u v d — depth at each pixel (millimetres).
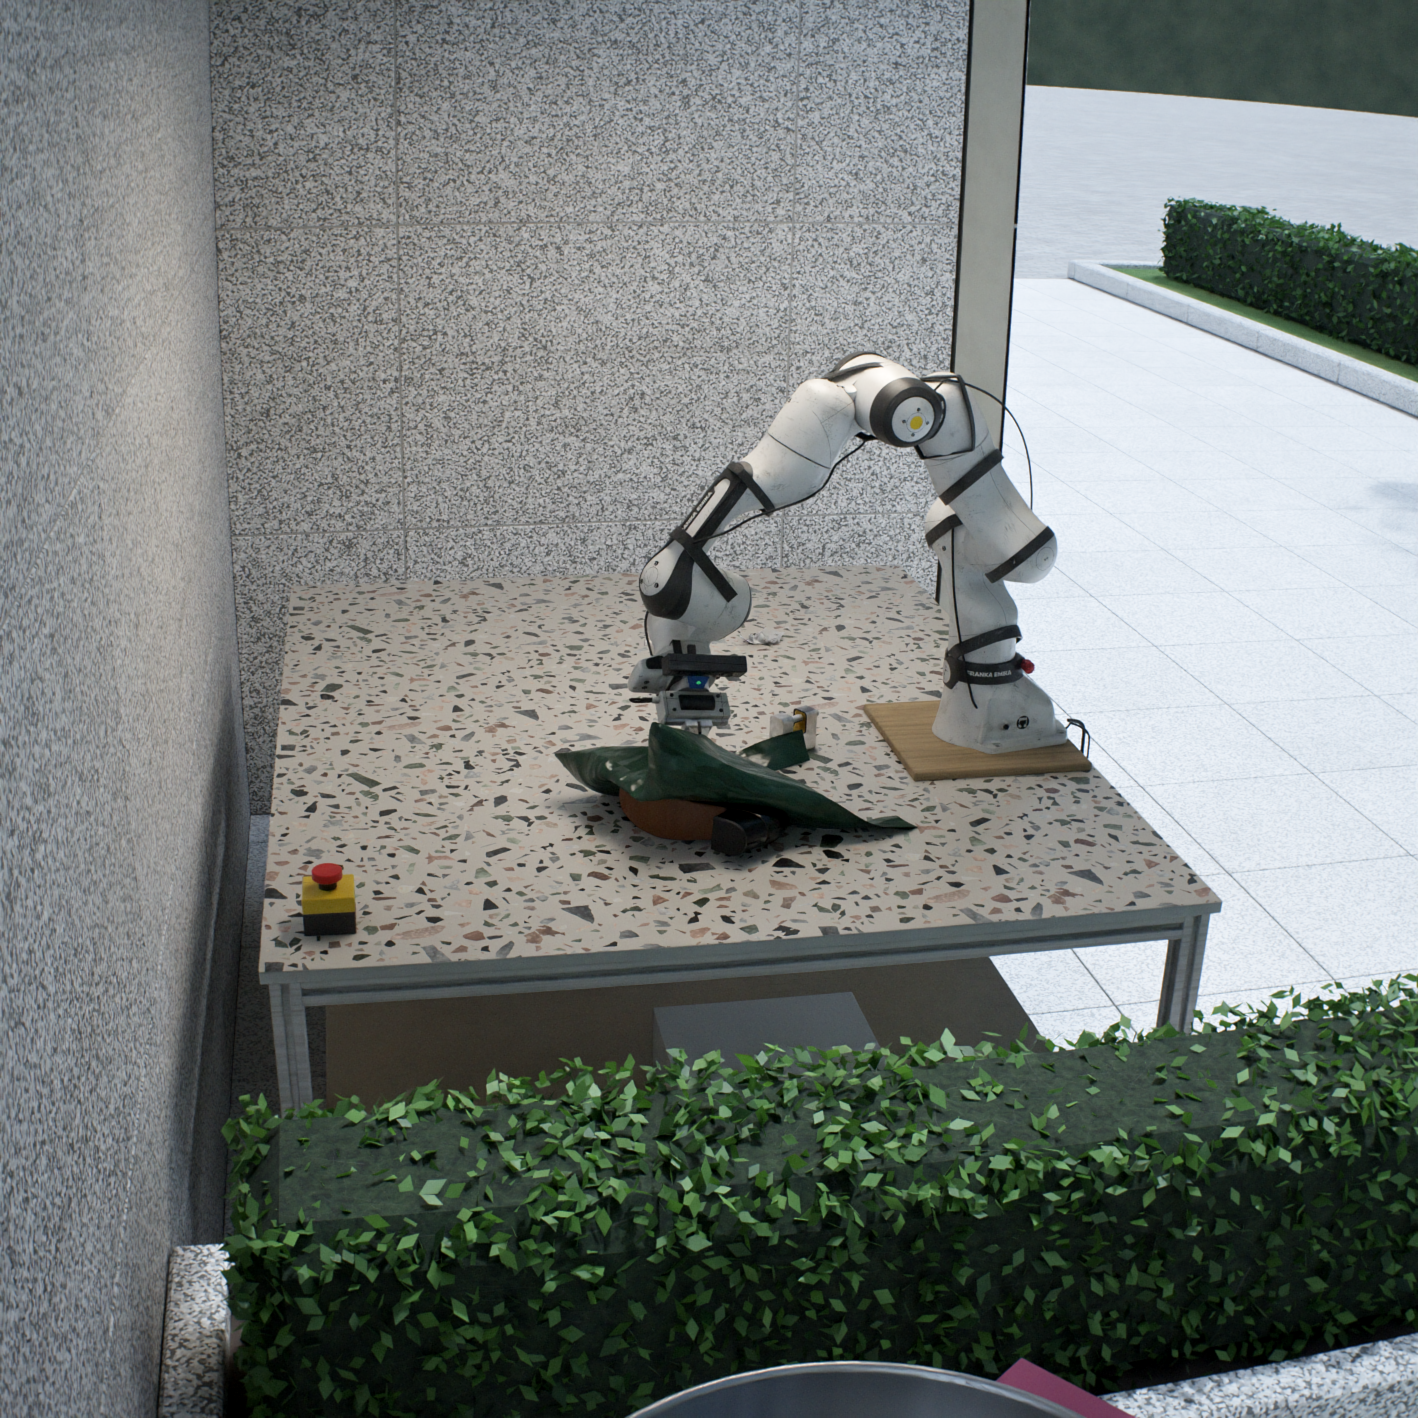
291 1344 1705
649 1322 1780
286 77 3727
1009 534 2744
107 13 1996
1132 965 3711
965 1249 1809
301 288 3893
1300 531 6972
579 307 4034
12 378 1405
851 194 4064
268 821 4271
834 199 4061
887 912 2398
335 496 4073
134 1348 1723
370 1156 1811
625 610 3565
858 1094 1946
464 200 3898
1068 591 6137
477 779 2777
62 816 1572
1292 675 5401
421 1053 2918
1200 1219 1878
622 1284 1746
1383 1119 1922
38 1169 1327
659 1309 1776
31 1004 1361
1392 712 5124
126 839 2002
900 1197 1807
